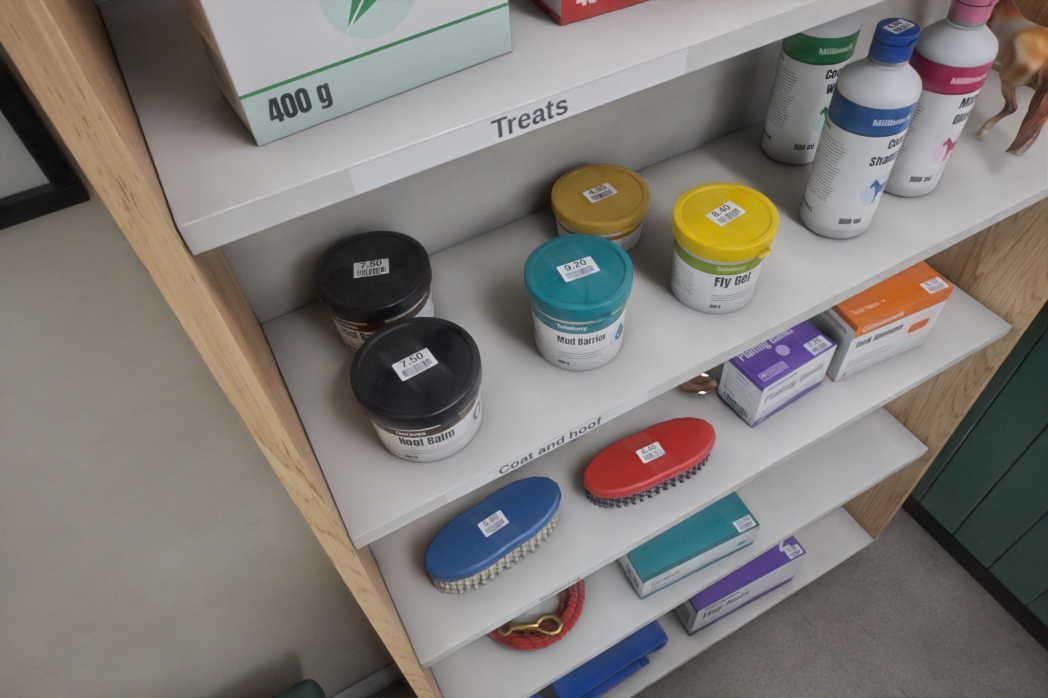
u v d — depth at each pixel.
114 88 0.341
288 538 1.020
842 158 0.684
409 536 0.912
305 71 0.348
